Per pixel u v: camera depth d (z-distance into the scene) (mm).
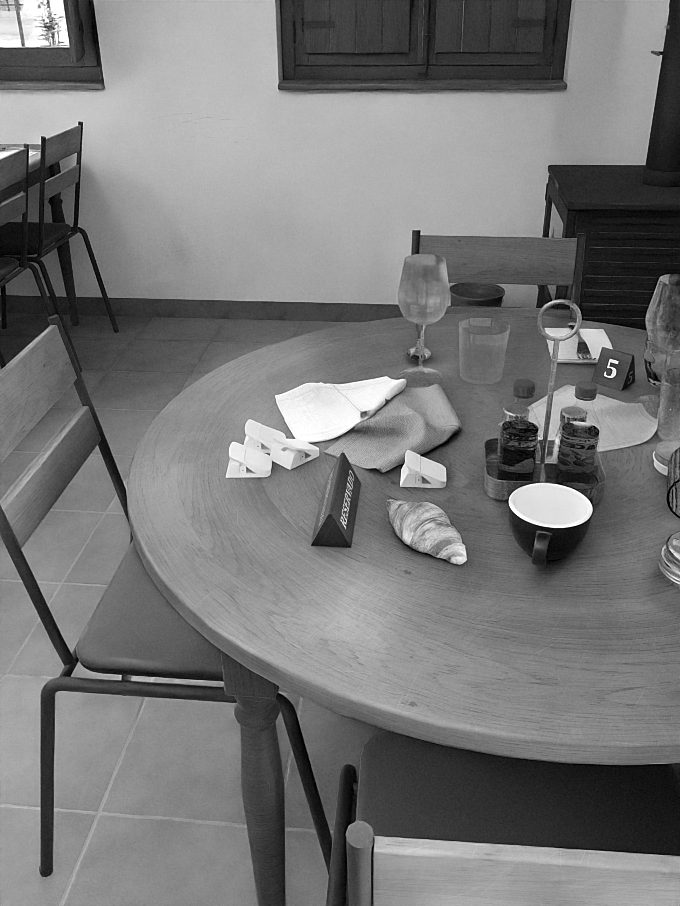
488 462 1145
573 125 3344
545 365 1488
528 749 773
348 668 845
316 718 1788
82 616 2082
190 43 3345
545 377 1444
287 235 3667
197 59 3370
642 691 813
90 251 3576
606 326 1647
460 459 1204
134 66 3406
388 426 1250
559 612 915
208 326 3791
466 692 815
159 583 987
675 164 2709
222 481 1159
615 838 990
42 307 3935
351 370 1479
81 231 3538
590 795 1042
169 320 3863
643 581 959
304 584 962
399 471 1177
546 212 3091
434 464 1163
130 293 3867
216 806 1602
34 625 2055
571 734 768
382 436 1255
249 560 1002
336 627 898
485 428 1285
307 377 1455
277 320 3847
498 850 555
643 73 3233
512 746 774
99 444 1506
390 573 978
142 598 1381
